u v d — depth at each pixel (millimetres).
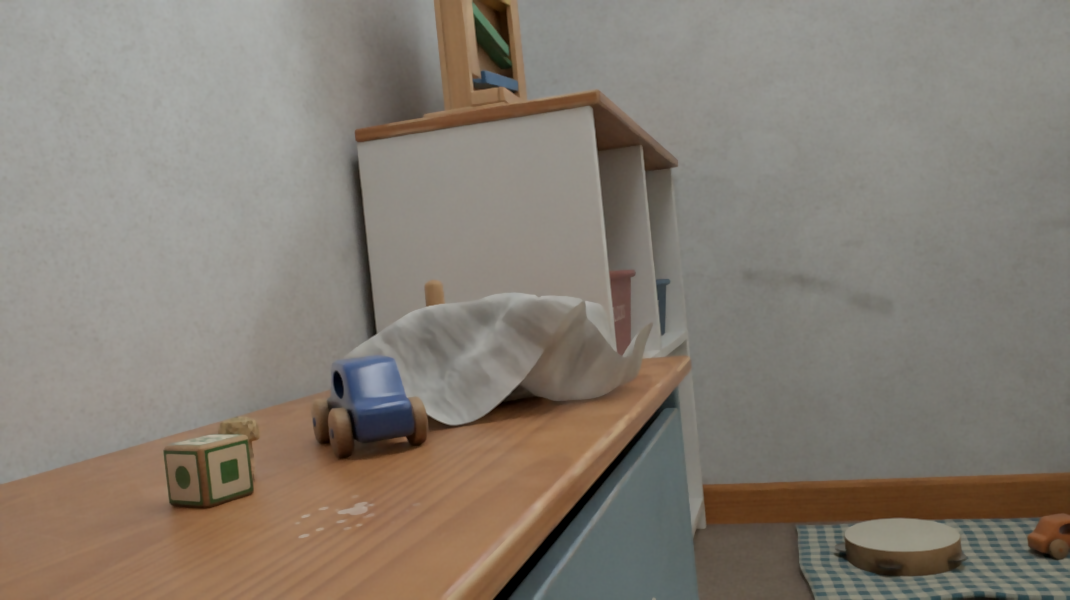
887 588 1401
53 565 379
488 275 1138
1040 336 1697
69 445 696
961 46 1711
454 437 608
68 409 698
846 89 1775
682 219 1884
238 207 943
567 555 503
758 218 1838
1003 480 1718
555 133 1103
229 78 948
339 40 1201
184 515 450
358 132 1175
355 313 1174
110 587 338
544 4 1946
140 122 808
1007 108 1693
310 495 468
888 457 1789
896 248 1764
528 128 1112
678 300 1847
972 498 1735
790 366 1835
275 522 416
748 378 1861
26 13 693
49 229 697
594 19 1916
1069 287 1679
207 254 885
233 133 946
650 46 1884
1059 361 1690
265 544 379
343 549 359
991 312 1720
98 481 575
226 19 952
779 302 1835
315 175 1106
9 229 660
